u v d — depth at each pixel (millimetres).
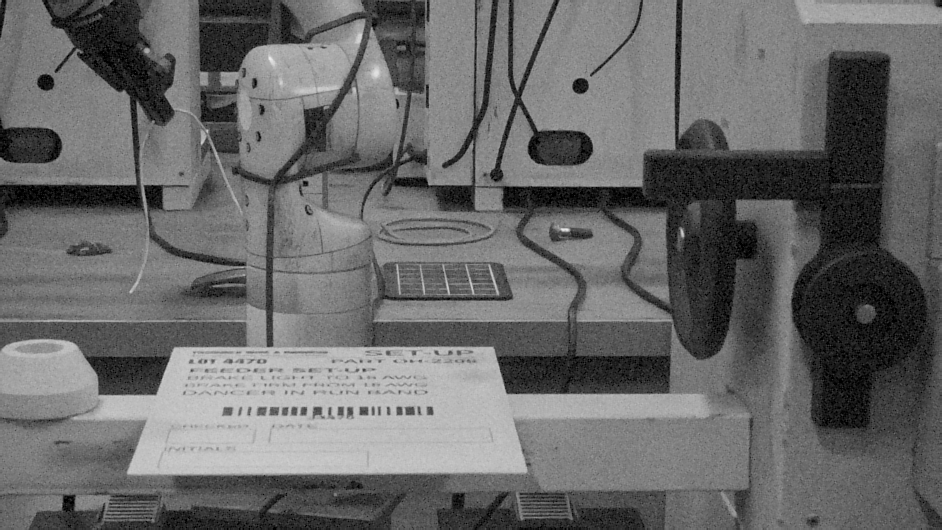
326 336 1416
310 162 1403
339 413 1186
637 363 2004
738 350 1247
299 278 1404
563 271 2185
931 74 1079
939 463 1072
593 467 1200
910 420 1121
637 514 3335
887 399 1118
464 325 1946
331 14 1444
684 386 1453
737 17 1251
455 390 1240
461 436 1142
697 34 1399
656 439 1199
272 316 1347
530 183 2532
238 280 2068
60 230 2381
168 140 2493
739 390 1244
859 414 1098
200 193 2652
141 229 2394
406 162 2567
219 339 1934
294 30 4919
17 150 2504
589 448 1198
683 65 1459
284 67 1377
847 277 1048
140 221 2446
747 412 1203
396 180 2723
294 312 1410
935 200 1083
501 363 1996
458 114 2512
